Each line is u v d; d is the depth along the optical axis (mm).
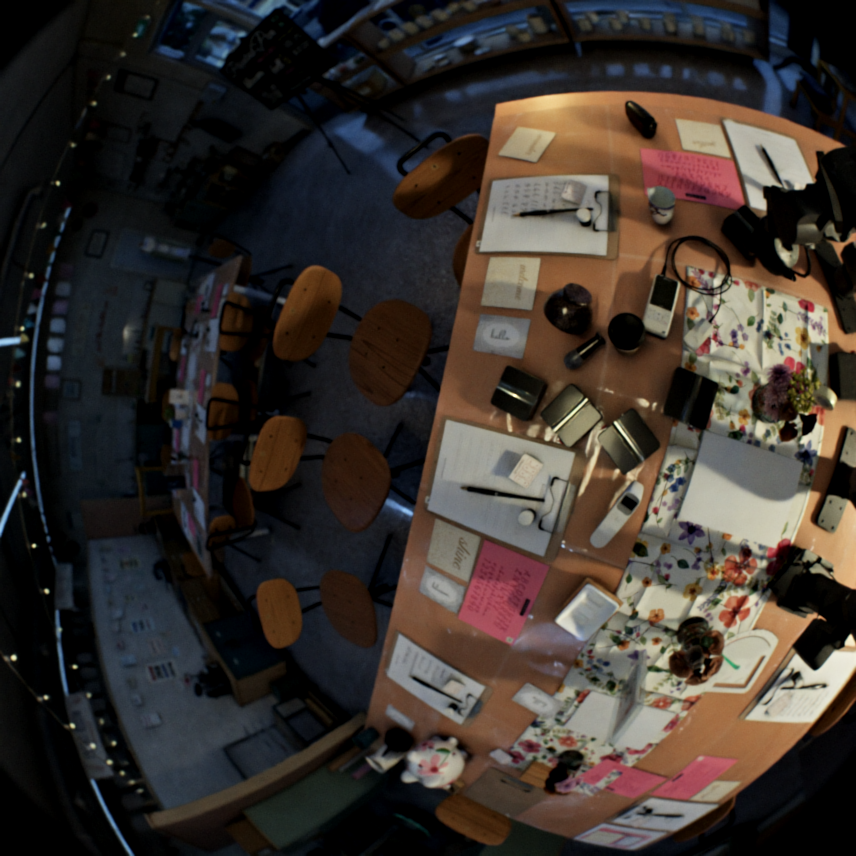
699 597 394
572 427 549
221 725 1757
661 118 384
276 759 1623
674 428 461
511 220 646
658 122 392
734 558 362
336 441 1369
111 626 2118
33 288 2357
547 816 433
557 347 600
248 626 2850
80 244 3309
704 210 383
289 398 2271
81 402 4305
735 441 382
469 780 631
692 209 400
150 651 2182
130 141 2165
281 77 1081
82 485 4482
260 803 949
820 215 86
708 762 225
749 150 258
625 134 454
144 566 3498
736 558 359
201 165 3422
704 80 548
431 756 595
